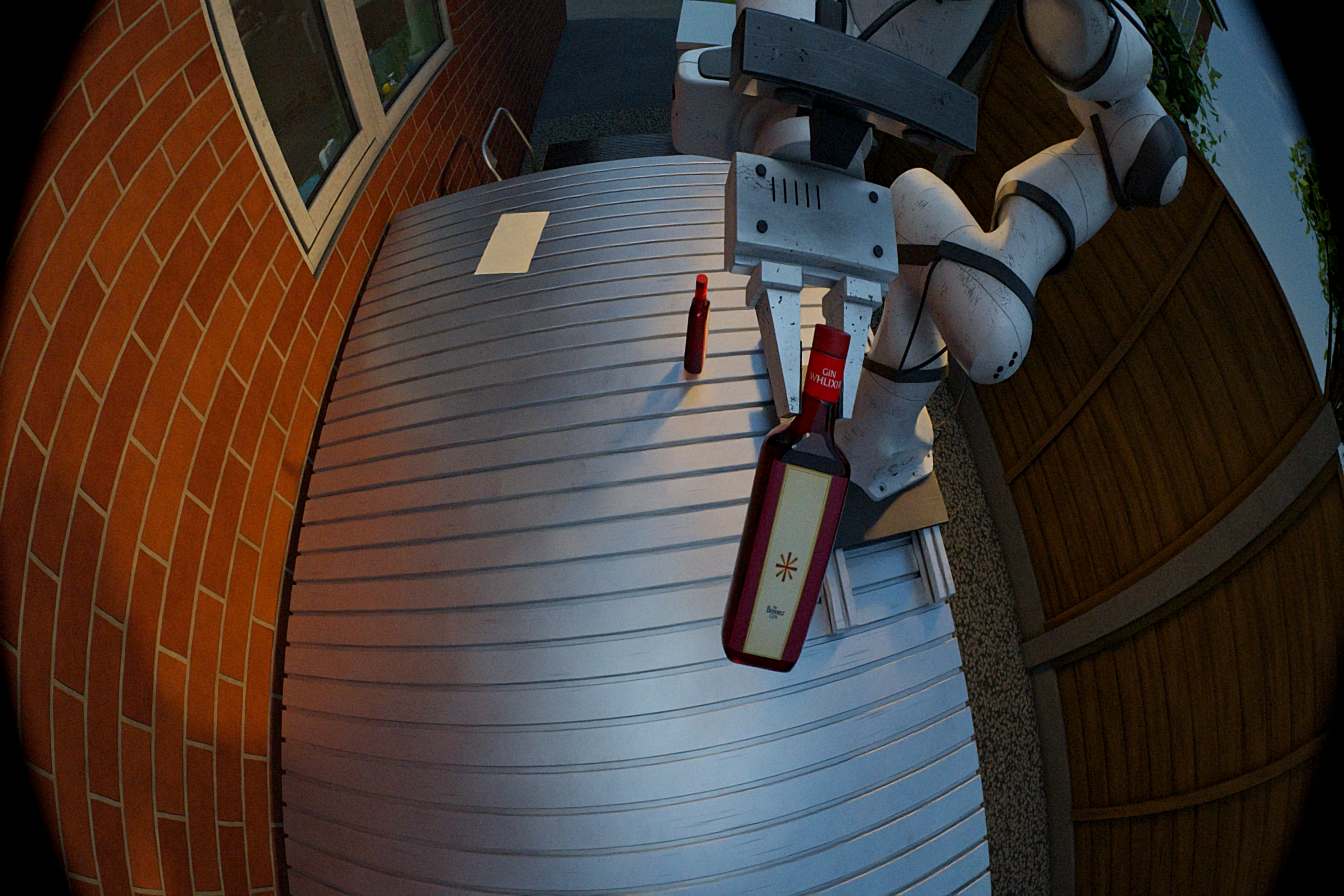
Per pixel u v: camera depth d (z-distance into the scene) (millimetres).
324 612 609
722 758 555
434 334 864
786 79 138
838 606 603
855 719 573
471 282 918
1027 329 329
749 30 130
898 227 435
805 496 220
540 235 981
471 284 915
